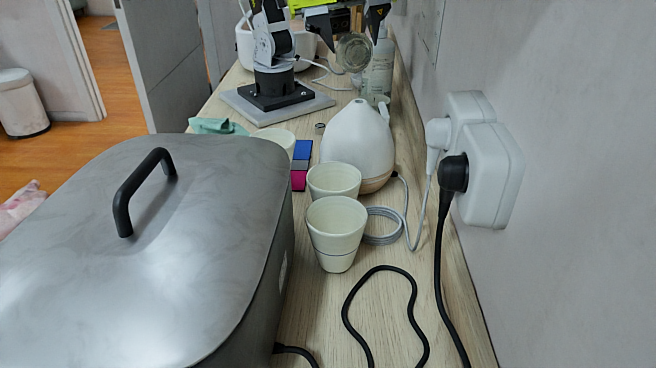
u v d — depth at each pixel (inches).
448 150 17.31
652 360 7.61
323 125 34.46
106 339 11.32
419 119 31.49
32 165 93.86
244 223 15.30
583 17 10.13
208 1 93.11
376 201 26.86
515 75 14.16
